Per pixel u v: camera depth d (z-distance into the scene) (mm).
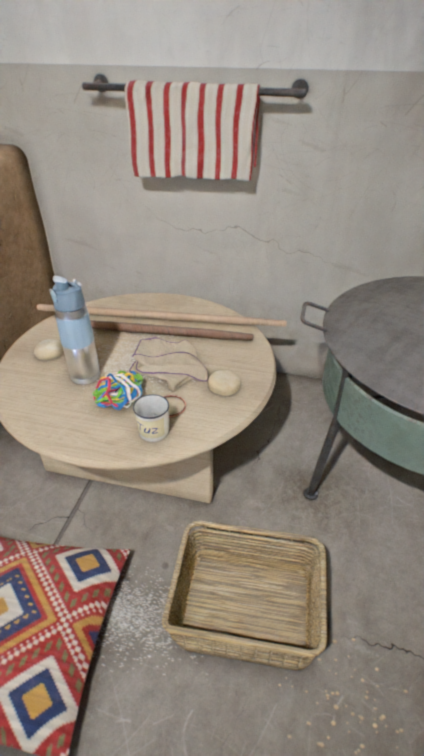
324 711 888
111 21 1161
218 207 1379
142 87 1160
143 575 1098
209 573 1093
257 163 1280
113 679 931
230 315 1412
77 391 1145
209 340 1311
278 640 979
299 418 1503
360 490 1283
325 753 838
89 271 1620
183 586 1021
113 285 1632
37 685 838
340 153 1218
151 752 841
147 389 1149
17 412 1088
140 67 1207
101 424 1056
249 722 875
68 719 831
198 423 1056
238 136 1176
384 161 1205
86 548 1073
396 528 1191
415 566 1111
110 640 988
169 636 993
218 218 1399
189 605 1036
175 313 1378
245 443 1420
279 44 1109
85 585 982
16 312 1478
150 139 1235
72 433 1035
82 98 1286
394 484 1298
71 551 1048
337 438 1434
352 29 1061
